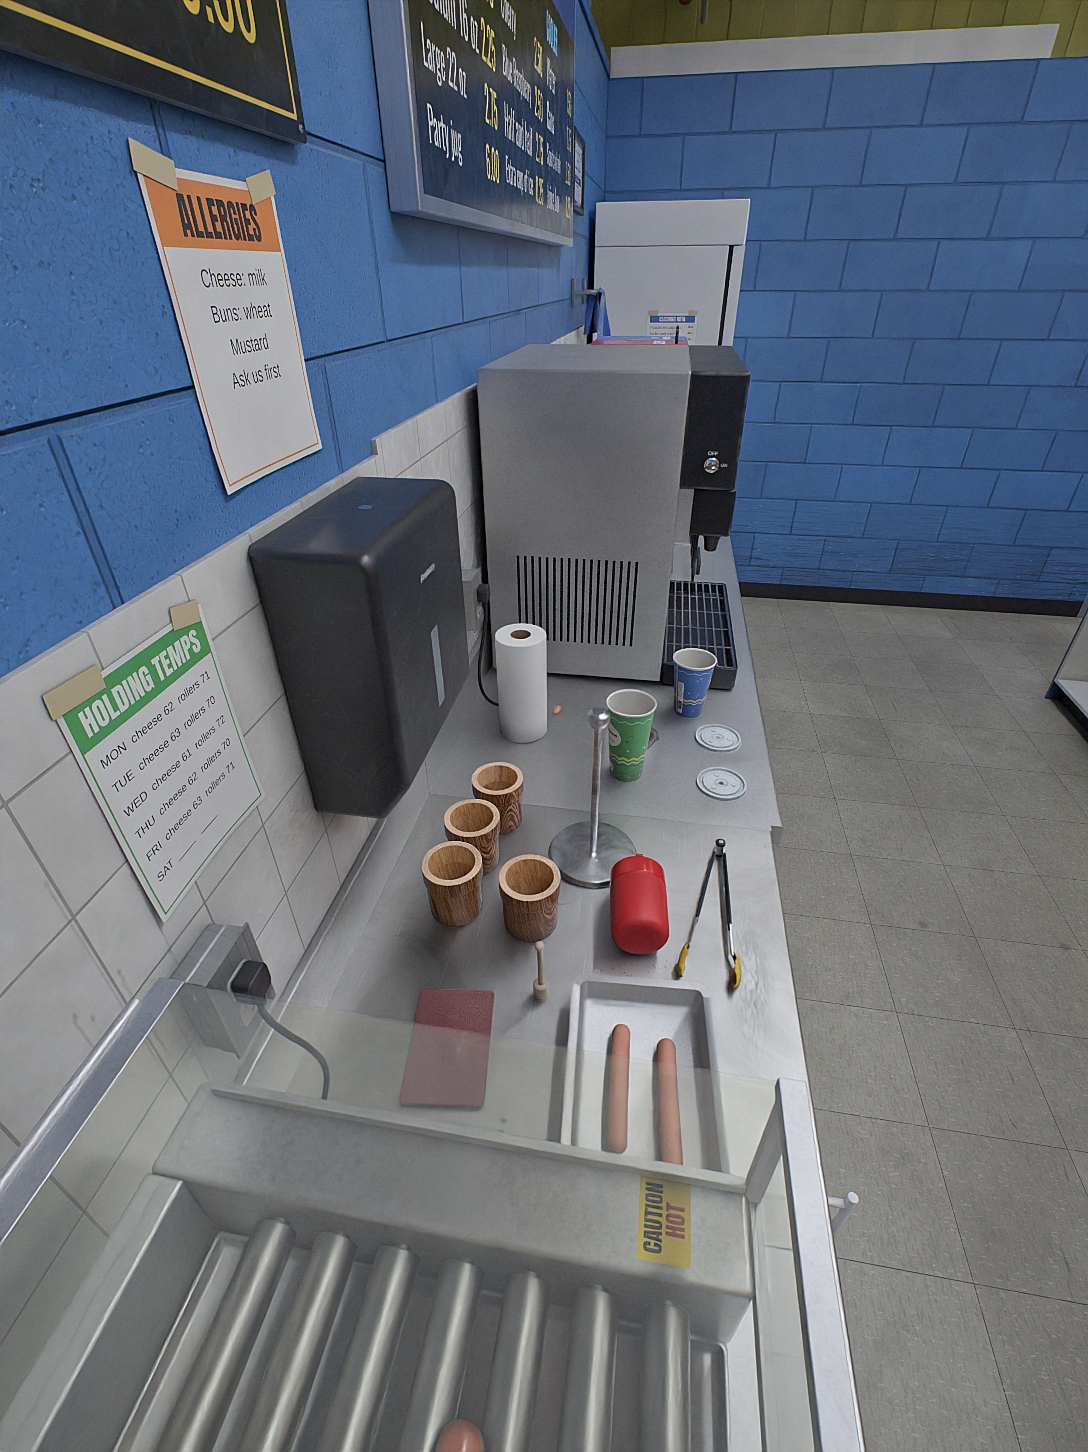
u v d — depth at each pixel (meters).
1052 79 2.730
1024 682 3.294
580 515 1.365
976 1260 1.371
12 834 0.425
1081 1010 1.834
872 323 3.296
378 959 0.943
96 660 0.478
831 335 3.353
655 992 0.865
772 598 4.159
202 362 0.568
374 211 0.861
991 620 3.879
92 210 0.451
